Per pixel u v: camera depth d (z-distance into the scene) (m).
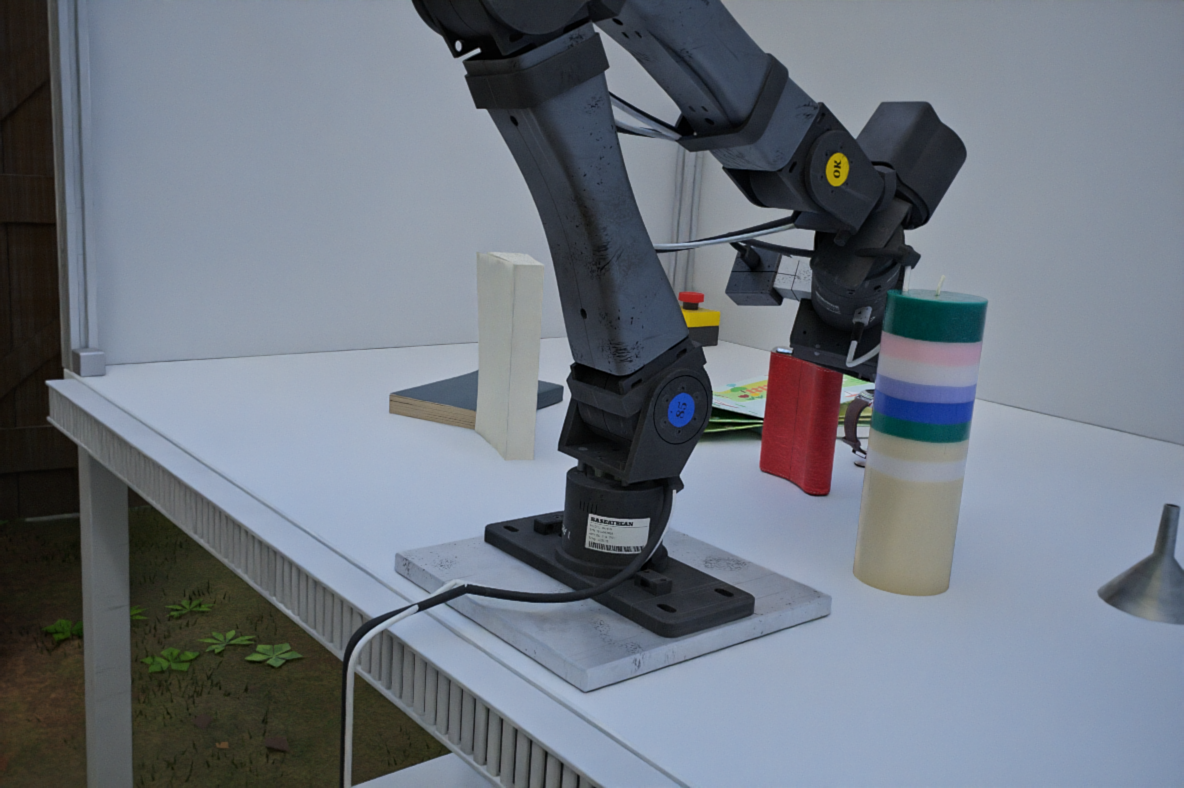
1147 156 1.260
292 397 1.201
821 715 0.574
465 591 0.640
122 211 1.278
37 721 2.200
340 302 1.473
